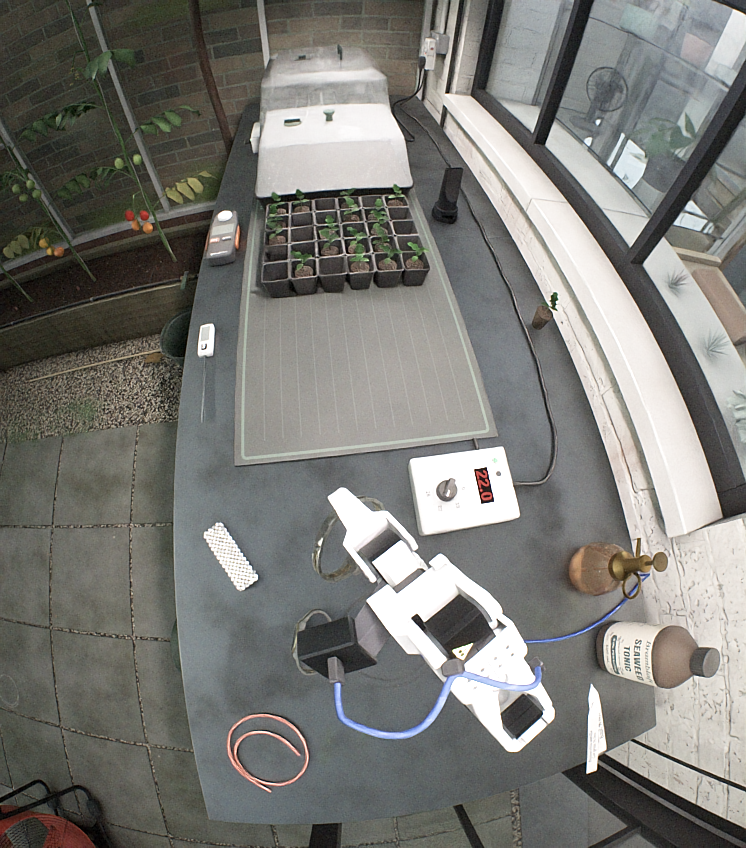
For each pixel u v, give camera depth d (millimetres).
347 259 623
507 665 181
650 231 456
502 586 454
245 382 567
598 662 398
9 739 782
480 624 180
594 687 387
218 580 449
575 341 662
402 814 317
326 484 509
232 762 340
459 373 583
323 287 632
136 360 1571
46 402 1470
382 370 581
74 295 1417
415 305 638
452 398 564
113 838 671
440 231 737
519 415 560
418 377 577
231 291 652
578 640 418
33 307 1407
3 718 821
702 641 343
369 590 452
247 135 952
